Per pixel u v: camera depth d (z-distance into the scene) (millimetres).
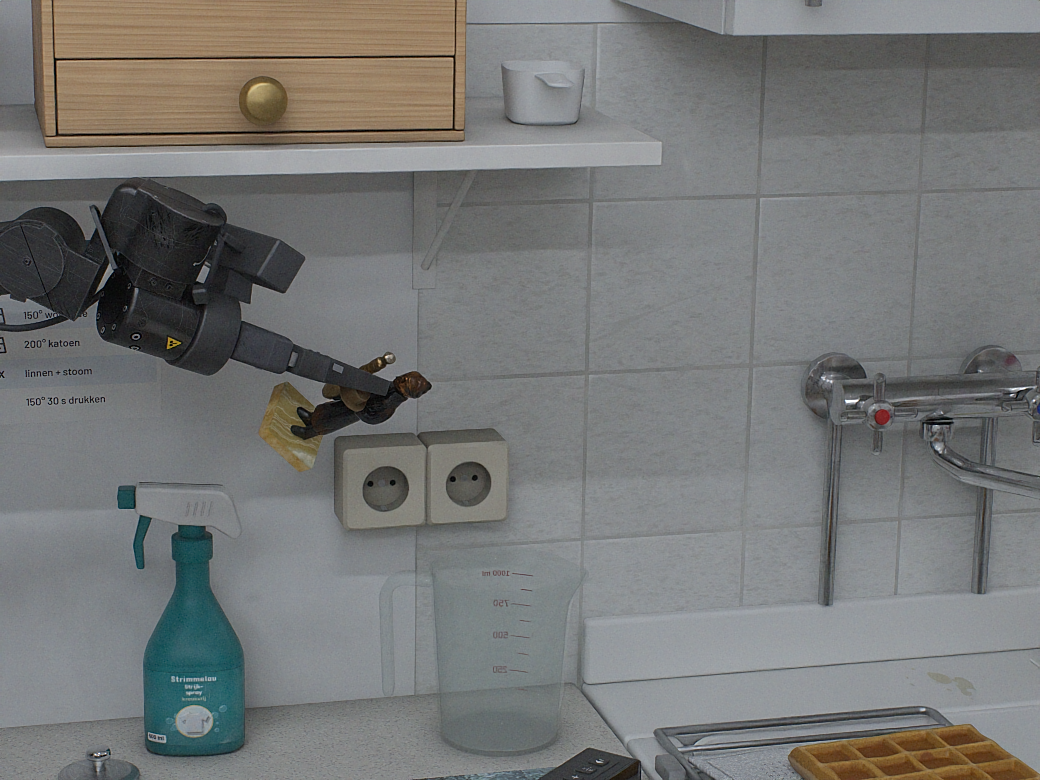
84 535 2041
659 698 2150
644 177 2092
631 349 2128
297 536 2090
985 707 2150
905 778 1906
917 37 2127
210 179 1996
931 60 2135
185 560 1972
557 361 2113
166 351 1705
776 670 2222
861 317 2177
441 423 2099
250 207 2010
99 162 1710
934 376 2136
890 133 2142
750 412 2173
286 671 2117
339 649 2125
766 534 2205
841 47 2111
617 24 2054
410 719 2093
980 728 2142
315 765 1993
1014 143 2175
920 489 2234
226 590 2085
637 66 2067
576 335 2112
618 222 2096
